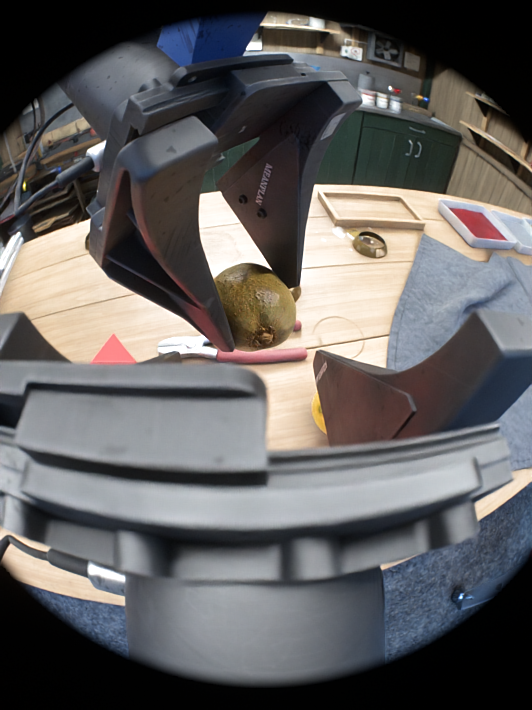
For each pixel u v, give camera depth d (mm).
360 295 422
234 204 163
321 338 381
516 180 1290
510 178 1341
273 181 132
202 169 66
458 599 700
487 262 495
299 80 68
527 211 1329
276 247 165
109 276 132
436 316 385
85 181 2096
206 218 523
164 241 82
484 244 507
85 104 74
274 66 65
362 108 1499
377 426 83
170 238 83
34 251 504
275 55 64
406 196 611
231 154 1736
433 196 632
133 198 58
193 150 54
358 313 404
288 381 349
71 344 373
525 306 427
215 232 499
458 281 445
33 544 218
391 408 75
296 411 330
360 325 393
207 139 55
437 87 1576
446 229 545
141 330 386
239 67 60
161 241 81
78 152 1392
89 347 370
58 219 1831
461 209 586
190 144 54
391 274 450
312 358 366
